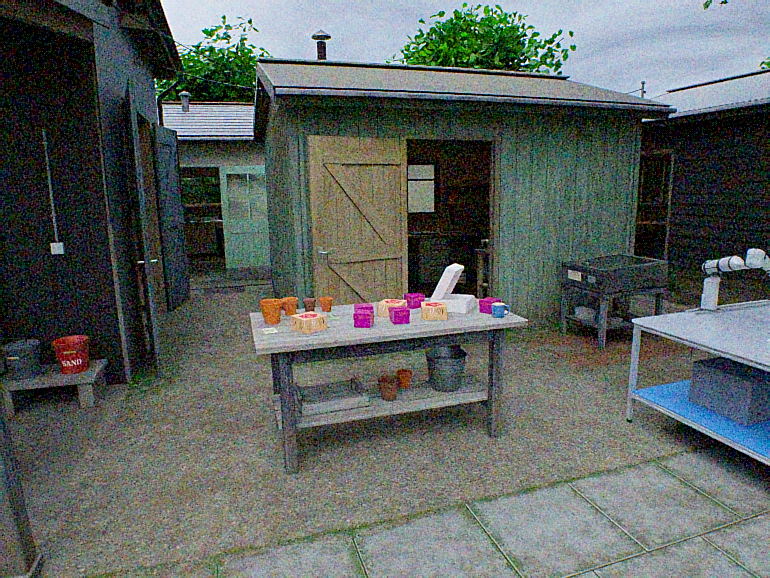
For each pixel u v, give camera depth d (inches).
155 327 166.07
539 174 211.31
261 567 82.23
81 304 157.19
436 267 314.32
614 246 228.84
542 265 219.74
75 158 149.42
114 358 163.02
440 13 912.60
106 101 159.04
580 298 228.98
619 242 230.01
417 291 308.37
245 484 106.62
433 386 131.17
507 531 90.01
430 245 310.51
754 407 107.05
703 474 105.40
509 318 119.98
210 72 649.34
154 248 258.31
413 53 918.48
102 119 152.10
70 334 157.71
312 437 127.22
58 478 108.48
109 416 140.13
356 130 185.48
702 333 112.69
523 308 220.78
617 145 220.43
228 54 669.35
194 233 491.89
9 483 74.19
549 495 100.42
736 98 235.14
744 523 88.82
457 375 128.71
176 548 86.70
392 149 186.04
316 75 196.79
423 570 81.13
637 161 224.15
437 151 326.44
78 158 149.67
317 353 107.81
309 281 189.81
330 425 133.69
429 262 312.34
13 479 75.67
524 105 191.82
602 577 77.96
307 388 127.63
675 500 96.86
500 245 211.08
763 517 90.11
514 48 884.12
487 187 337.23
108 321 160.49
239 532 91.08
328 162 174.70
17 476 77.17
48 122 145.46
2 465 72.92
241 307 274.53
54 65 143.24
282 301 119.77
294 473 110.76
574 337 207.31
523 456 115.80
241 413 141.75
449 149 328.58
